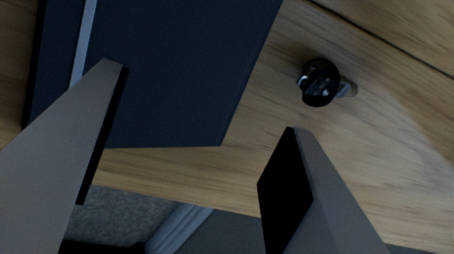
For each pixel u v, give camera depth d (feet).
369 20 0.933
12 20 0.737
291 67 0.951
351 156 1.180
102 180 0.995
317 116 1.058
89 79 0.416
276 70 0.945
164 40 0.772
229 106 0.899
